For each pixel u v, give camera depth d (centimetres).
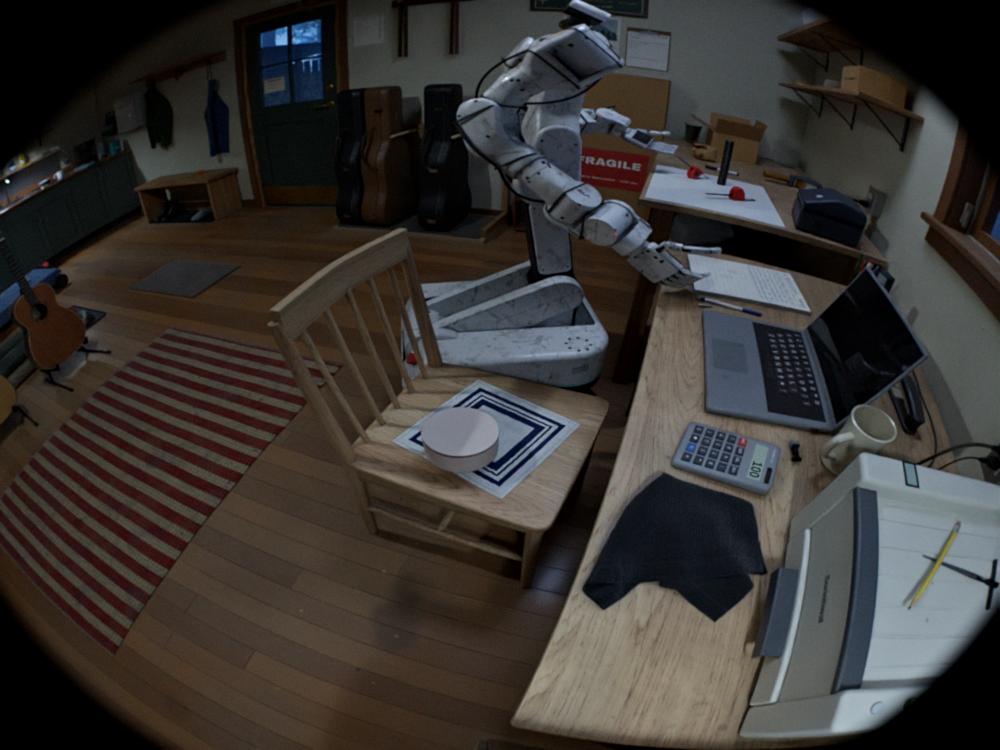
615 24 178.1
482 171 282.8
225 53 230.3
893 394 76.5
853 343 71.8
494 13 188.0
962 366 68.5
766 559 52.7
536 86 78.1
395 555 127.0
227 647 97.8
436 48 215.9
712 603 48.2
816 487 61.3
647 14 165.7
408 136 273.6
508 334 146.2
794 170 195.5
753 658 39.2
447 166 247.5
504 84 78.2
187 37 215.3
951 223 73.3
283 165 315.8
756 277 108.6
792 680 32.4
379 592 117.4
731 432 70.2
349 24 206.3
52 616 88.9
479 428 95.3
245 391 176.2
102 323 218.9
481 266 254.9
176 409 167.2
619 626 46.9
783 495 60.6
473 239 275.5
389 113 232.5
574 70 76.3
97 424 158.1
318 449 156.1
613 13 170.9
